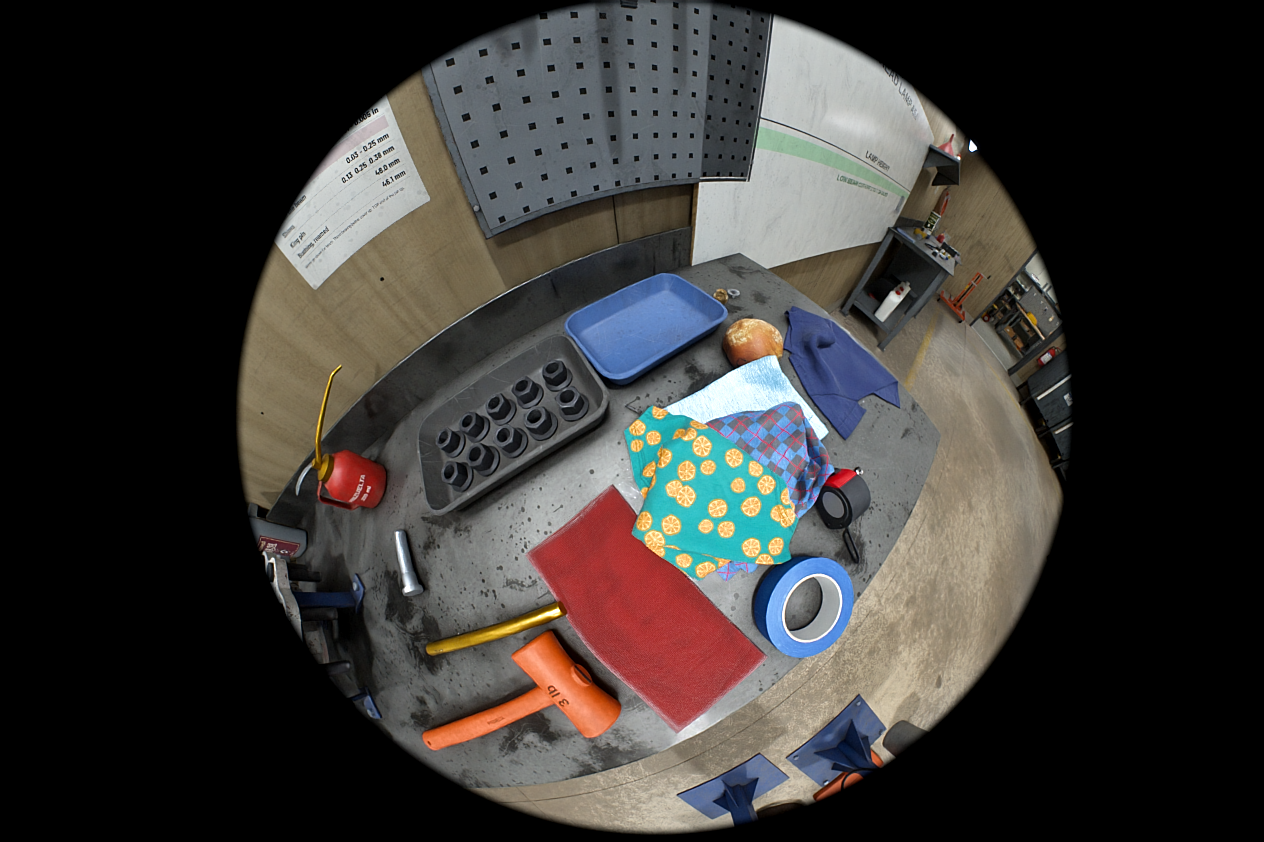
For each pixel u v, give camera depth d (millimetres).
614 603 227
